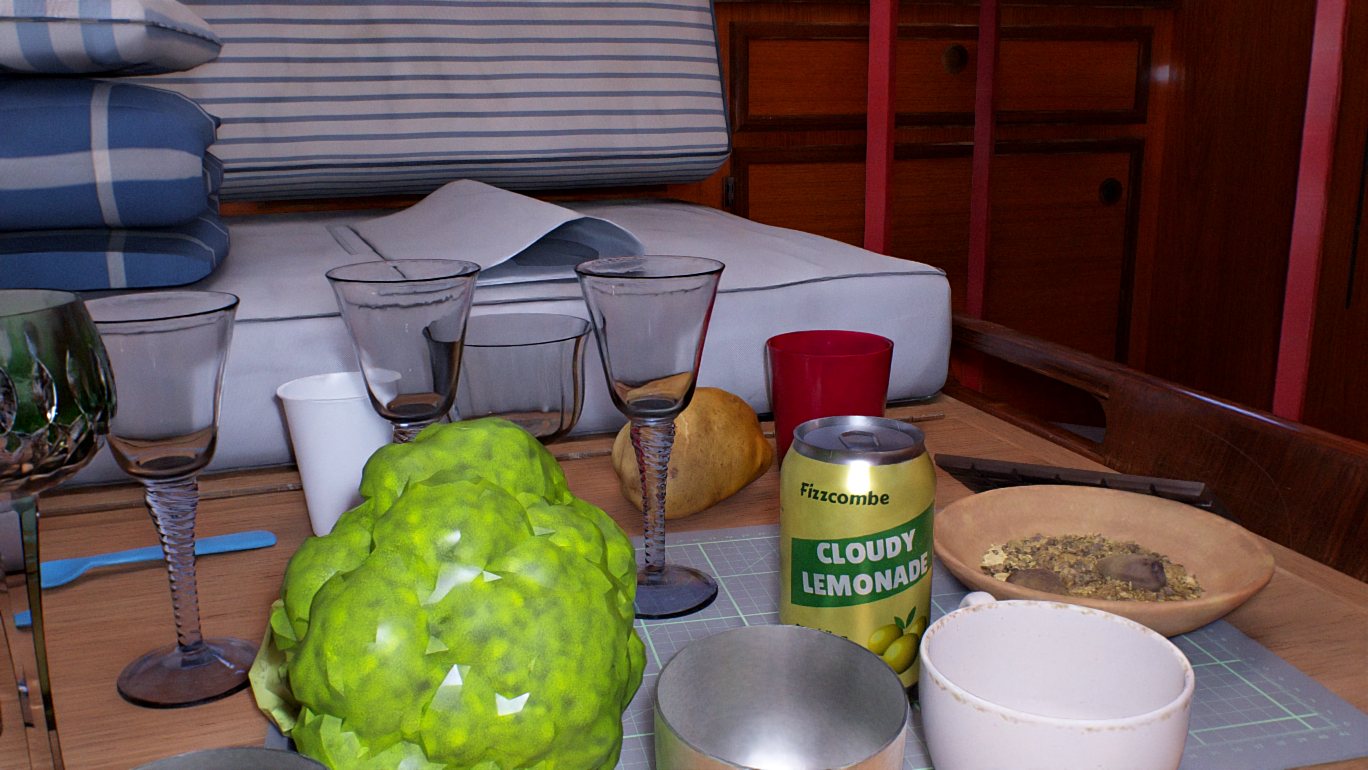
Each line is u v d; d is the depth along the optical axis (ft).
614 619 1.274
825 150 5.549
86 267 2.663
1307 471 2.165
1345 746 1.533
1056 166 6.000
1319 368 5.398
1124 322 6.332
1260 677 1.716
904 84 5.626
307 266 3.172
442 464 1.285
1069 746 1.212
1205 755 1.518
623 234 3.073
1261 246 5.660
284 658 1.478
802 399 2.533
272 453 2.706
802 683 1.408
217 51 3.655
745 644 1.392
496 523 1.229
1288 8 5.377
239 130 4.093
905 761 1.515
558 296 2.871
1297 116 5.387
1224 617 1.933
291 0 4.192
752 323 3.008
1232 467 2.342
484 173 4.426
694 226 3.963
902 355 3.173
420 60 4.300
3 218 2.583
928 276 3.170
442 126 4.303
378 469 1.279
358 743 1.175
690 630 1.892
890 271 3.151
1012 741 1.233
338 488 2.254
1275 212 5.560
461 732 1.174
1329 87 3.608
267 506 2.511
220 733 1.617
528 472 1.332
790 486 1.600
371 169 4.255
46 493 2.614
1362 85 5.044
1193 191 6.055
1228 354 5.926
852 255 3.262
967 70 5.716
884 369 2.546
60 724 1.643
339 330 2.690
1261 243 5.658
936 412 3.178
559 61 4.462
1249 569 1.814
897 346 3.161
